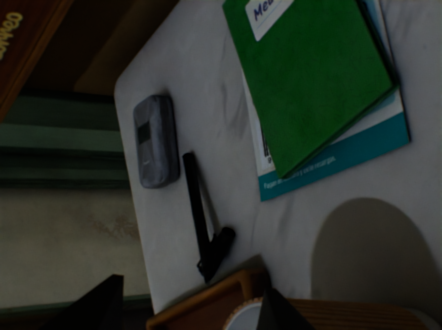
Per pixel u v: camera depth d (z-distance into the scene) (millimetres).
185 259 594
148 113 611
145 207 661
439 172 370
